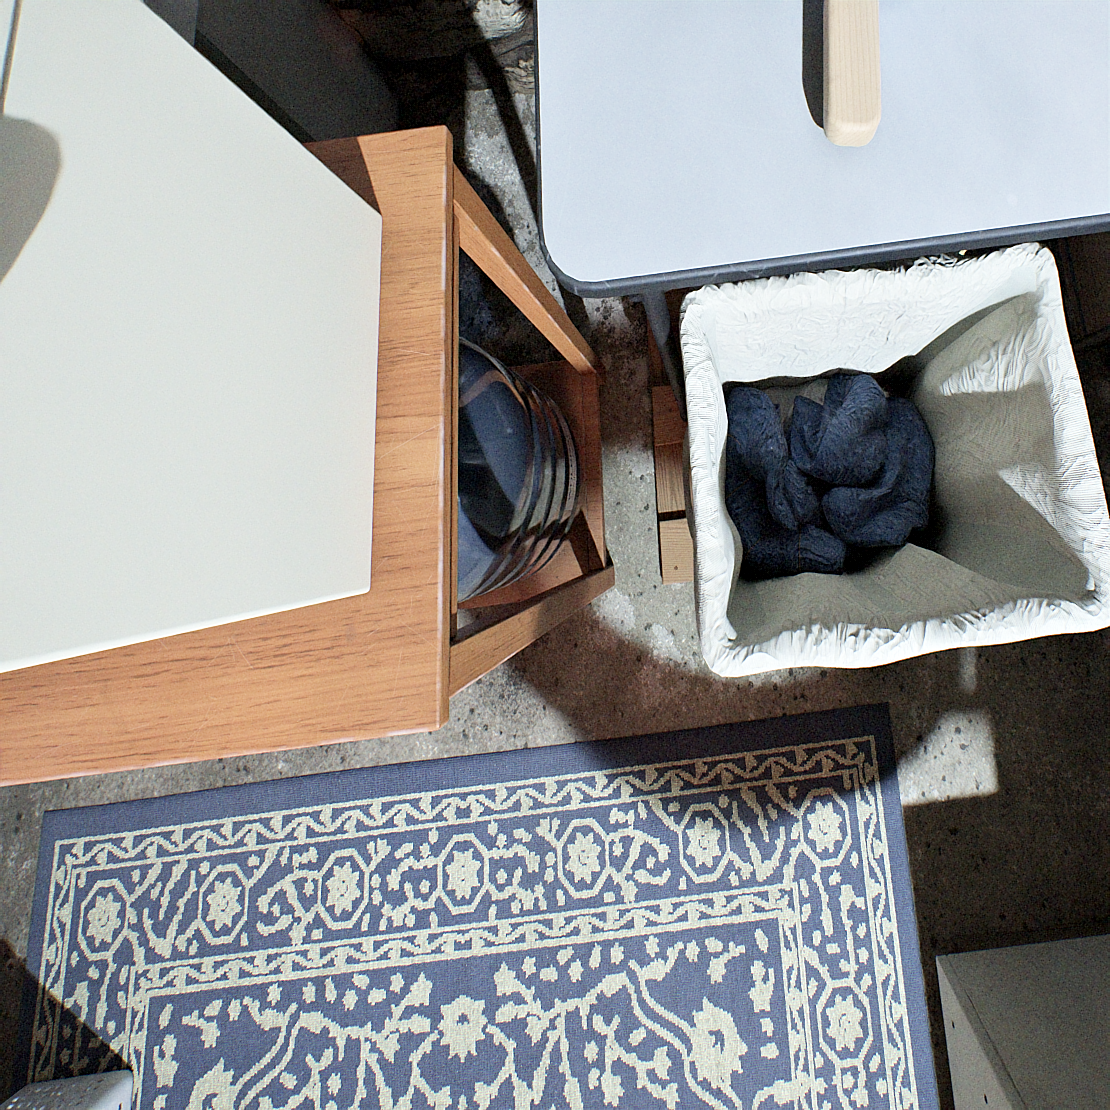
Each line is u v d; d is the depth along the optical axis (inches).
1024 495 21.37
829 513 27.75
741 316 20.81
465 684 16.99
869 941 37.51
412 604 15.27
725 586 18.93
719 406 21.18
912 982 37.02
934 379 27.56
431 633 15.12
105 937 38.85
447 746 40.63
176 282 10.33
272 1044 37.43
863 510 27.62
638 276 15.15
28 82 8.24
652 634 41.60
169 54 10.55
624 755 39.99
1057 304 19.87
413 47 44.52
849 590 23.26
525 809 39.53
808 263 15.22
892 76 16.00
